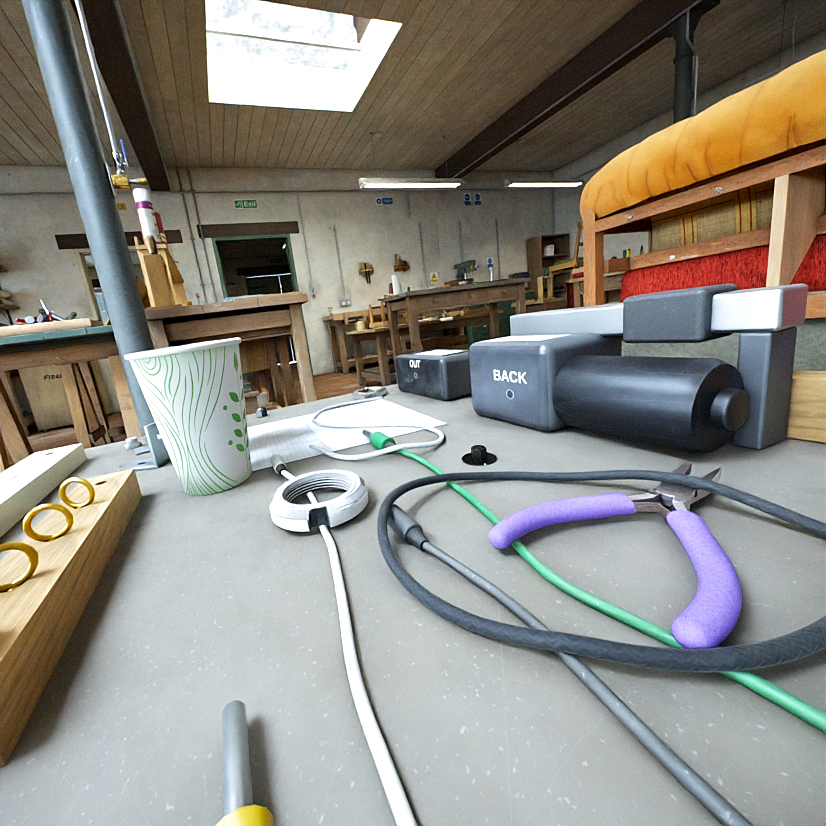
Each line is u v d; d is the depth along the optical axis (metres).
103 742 0.105
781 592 0.121
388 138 4.744
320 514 0.197
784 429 0.224
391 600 0.142
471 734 0.094
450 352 0.483
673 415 0.207
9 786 0.097
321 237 5.484
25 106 3.248
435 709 0.101
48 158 4.093
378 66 3.387
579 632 0.118
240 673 0.120
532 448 0.270
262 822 0.074
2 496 0.272
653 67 4.025
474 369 0.356
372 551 0.175
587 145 5.891
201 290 4.999
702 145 1.021
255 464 0.320
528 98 4.194
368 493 0.236
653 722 0.091
